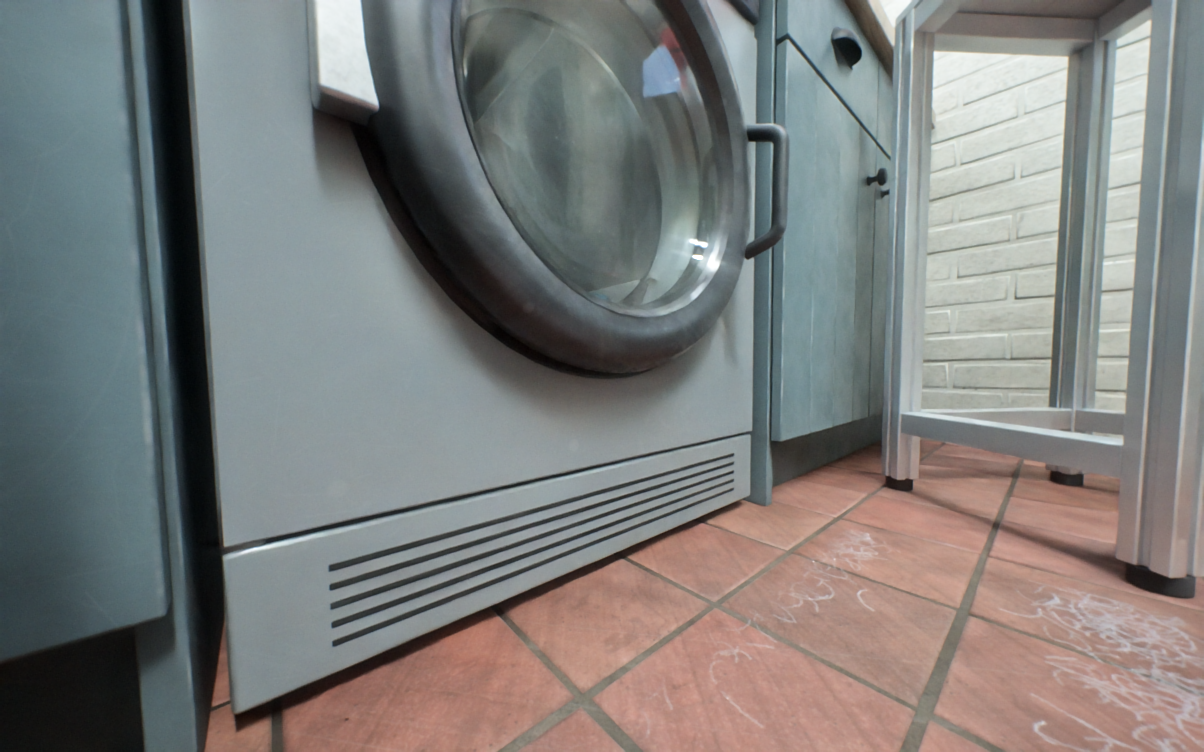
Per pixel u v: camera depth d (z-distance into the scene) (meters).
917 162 0.663
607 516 0.424
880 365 0.919
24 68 0.156
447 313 0.304
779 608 0.361
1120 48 0.860
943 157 1.086
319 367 0.253
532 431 0.357
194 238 0.307
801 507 0.618
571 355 0.345
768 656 0.301
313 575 0.256
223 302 0.223
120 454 0.176
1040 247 0.960
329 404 0.257
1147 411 0.381
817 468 0.852
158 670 0.199
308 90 0.244
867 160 0.808
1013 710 0.253
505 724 0.246
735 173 0.485
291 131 0.239
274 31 0.232
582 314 0.330
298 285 0.244
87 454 0.170
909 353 0.675
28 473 0.160
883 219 0.893
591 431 0.403
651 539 0.508
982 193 1.032
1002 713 0.251
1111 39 0.662
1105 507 0.603
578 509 0.397
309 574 0.255
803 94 0.606
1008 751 0.227
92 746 0.212
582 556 0.404
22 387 0.159
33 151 0.158
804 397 0.649
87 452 0.170
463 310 0.313
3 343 0.155
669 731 0.241
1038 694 0.265
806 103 0.614
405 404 0.287
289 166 0.239
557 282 0.319
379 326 0.274
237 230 0.225
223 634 0.332
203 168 0.216
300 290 0.245
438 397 0.302
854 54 0.717
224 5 0.218
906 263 0.665
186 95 0.311
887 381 0.706
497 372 0.333
